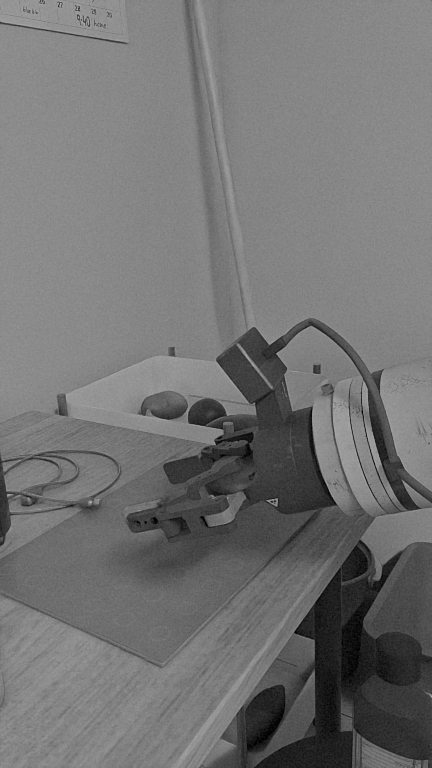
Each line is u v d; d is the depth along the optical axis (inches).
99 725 17.66
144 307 51.81
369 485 17.38
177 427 37.71
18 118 39.36
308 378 45.33
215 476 20.06
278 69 54.72
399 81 50.38
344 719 54.70
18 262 40.57
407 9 48.81
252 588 22.93
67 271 44.20
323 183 55.47
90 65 43.86
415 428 16.60
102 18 44.17
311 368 60.89
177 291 55.40
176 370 50.90
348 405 17.76
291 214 57.65
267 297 61.11
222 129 51.46
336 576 30.36
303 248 57.97
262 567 23.93
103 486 30.85
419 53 49.19
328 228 56.33
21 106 39.45
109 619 21.41
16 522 28.05
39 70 40.30
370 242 54.87
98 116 45.02
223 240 60.73
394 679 25.48
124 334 50.09
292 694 51.94
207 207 57.79
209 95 50.91
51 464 33.46
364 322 57.07
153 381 51.35
